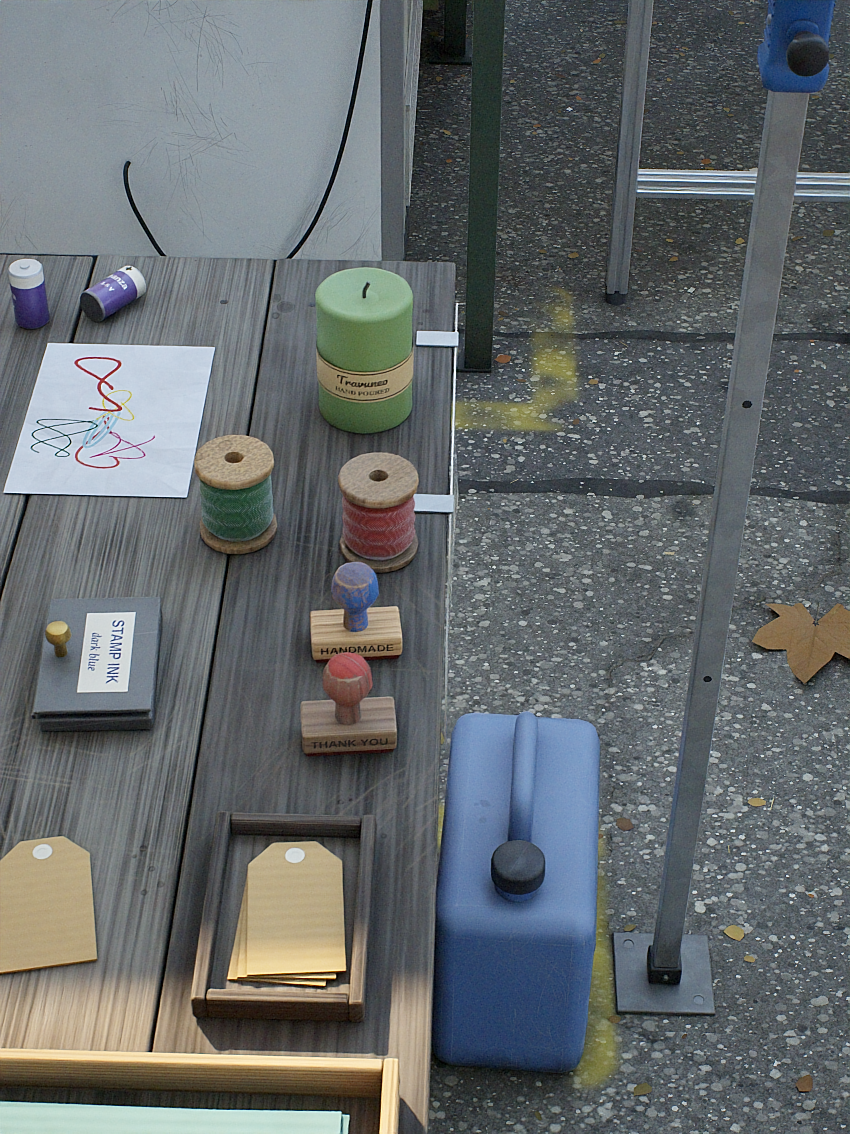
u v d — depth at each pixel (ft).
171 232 9.031
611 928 6.849
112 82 8.543
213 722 3.929
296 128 8.665
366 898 3.524
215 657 4.071
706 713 5.812
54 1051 3.230
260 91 8.552
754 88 11.432
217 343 4.911
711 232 10.254
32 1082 3.257
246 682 4.014
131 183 8.868
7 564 4.299
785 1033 6.530
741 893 6.971
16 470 4.518
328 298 4.491
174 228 9.016
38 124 8.686
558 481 8.693
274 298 5.060
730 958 6.758
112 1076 3.240
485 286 8.983
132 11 8.324
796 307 9.741
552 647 7.903
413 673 4.039
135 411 4.691
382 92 8.534
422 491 4.480
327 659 4.053
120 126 8.681
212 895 3.525
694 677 5.719
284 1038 3.370
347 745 3.840
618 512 8.541
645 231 10.254
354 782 3.812
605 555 8.327
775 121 4.541
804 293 9.835
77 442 4.599
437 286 5.110
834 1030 6.541
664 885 6.341
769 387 9.238
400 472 4.205
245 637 4.114
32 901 3.579
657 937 6.514
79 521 4.391
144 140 8.724
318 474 4.523
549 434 8.950
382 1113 3.149
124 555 4.307
